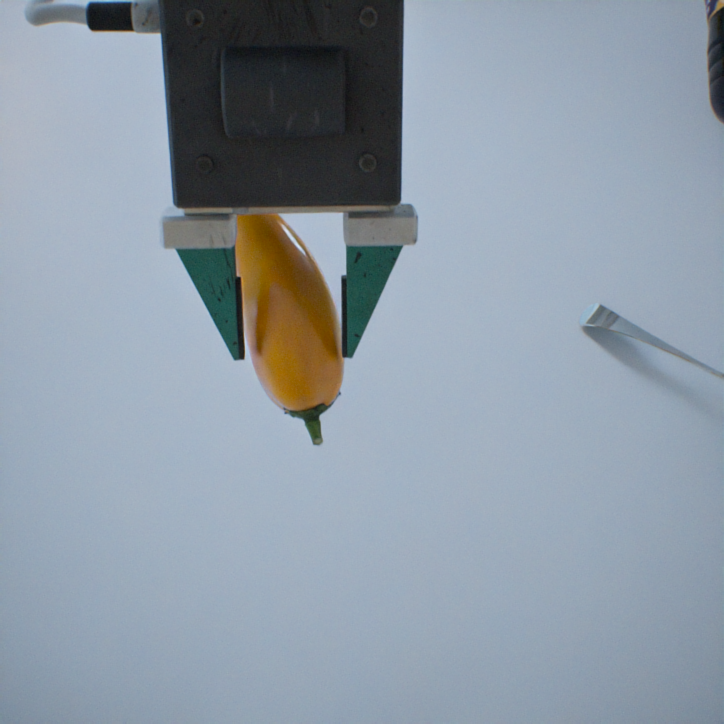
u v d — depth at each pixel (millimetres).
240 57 317
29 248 642
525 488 527
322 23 320
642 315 584
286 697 474
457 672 476
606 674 471
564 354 572
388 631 489
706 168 645
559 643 480
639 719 459
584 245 616
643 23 728
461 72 710
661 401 551
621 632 482
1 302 619
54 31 764
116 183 670
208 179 337
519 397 558
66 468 550
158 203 657
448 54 722
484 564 505
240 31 320
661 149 657
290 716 469
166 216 353
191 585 508
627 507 517
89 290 620
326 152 335
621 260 608
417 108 692
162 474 545
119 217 652
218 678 481
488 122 680
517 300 595
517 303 594
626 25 727
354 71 326
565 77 701
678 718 458
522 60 713
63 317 609
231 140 333
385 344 584
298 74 315
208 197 340
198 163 333
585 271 605
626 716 460
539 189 644
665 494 520
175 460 549
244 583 507
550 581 498
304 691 475
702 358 565
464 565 505
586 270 605
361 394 565
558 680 471
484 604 493
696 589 491
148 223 648
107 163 681
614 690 467
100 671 486
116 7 329
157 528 527
